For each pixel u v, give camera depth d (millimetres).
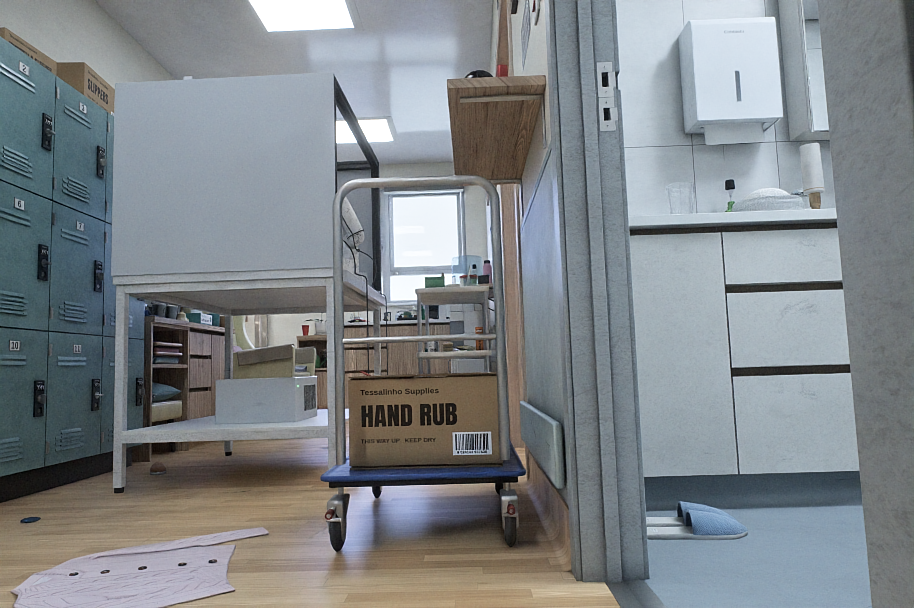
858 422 328
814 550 1457
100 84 3145
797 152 2383
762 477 1926
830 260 1923
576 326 1344
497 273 1644
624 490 1310
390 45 4454
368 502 2157
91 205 2909
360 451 1721
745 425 1883
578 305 1348
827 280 1917
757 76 2270
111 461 3090
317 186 2550
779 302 1915
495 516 1894
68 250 2730
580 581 1300
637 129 2406
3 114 2372
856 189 323
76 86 2990
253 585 1341
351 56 4592
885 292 303
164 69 4681
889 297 300
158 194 2574
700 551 1477
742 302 1917
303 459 3298
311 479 2664
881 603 314
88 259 2872
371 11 4027
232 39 4308
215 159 2578
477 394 1718
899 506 298
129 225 2567
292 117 2581
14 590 1337
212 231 2550
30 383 2467
